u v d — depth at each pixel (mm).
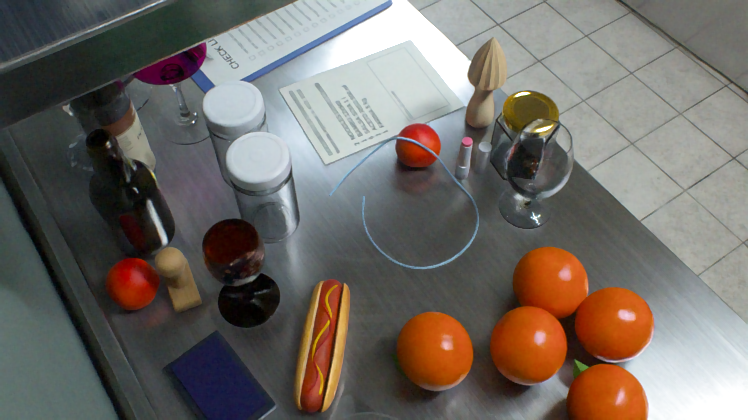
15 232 721
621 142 2068
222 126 792
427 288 822
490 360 774
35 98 287
